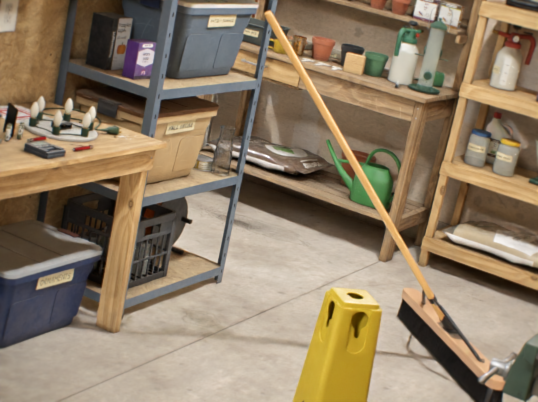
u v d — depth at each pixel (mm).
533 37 5791
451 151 5872
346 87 5951
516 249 5785
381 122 6512
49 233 4470
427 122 6376
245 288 5226
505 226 6241
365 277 5702
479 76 6191
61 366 4118
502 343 5212
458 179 5869
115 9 4739
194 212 6156
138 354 4340
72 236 4477
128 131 4334
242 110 6806
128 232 4362
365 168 6092
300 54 6193
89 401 3910
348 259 5918
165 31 4278
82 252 4336
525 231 6190
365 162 6119
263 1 6632
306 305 5176
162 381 4164
